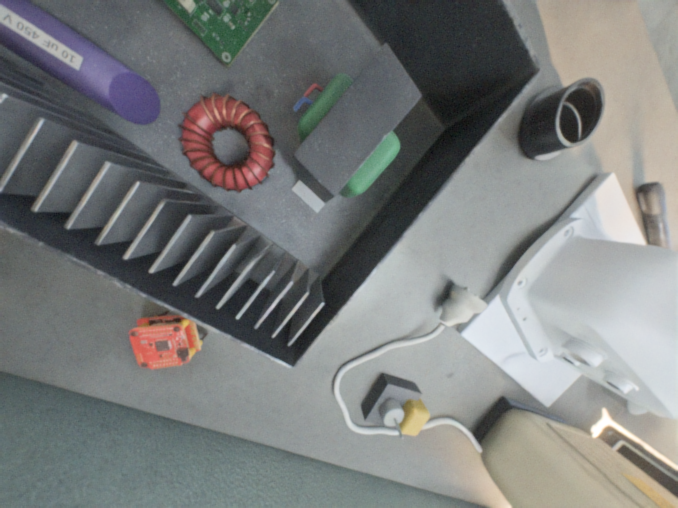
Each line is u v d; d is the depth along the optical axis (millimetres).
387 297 189
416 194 118
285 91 130
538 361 240
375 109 85
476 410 260
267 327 121
